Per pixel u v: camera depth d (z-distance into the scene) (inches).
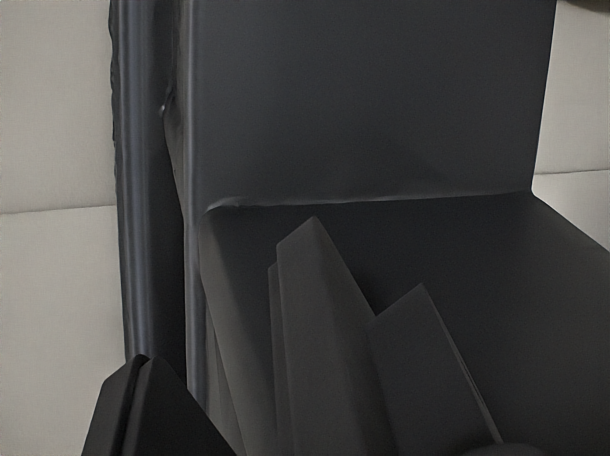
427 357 2.21
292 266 2.59
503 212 5.97
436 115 5.91
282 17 5.21
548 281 4.84
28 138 9.28
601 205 12.73
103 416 2.67
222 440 3.19
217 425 5.39
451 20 5.66
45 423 10.78
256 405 3.50
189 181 5.52
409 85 5.74
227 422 4.82
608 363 3.92
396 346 2.37
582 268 5.07
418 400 2.08
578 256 5.26
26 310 10.07
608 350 4.05
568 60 11.46
